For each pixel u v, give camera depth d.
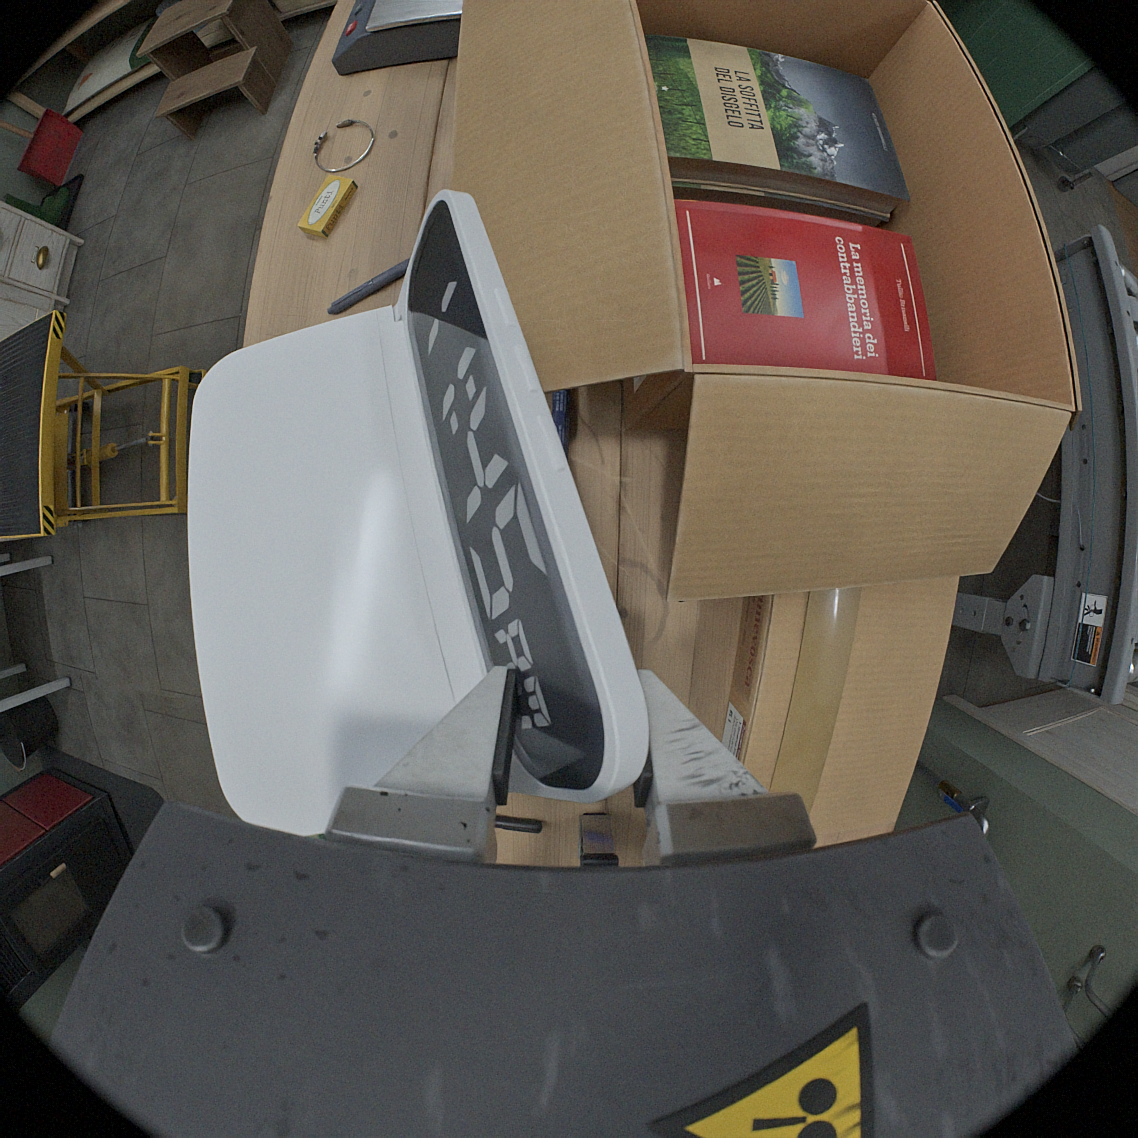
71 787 1.247
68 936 0.819
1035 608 0.665
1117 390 0.499
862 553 0.268
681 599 0.287
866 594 0.342
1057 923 0.490
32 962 0.587
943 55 0.181
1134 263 1.107
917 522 0.253
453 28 0.292
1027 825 0.690
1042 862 0.606
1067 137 0.810
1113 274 0.426
